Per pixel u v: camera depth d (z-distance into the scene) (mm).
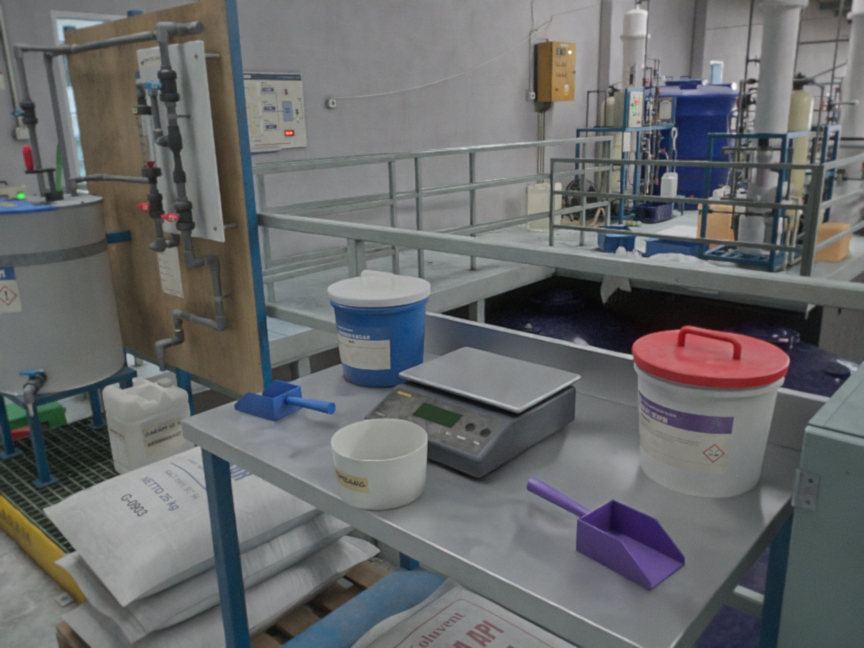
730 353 1107
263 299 2331
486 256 1714
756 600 1459
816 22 15948
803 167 5301
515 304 7511
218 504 1456
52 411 3074
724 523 1022
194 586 1693
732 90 9411
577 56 9136
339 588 2031
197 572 1681
